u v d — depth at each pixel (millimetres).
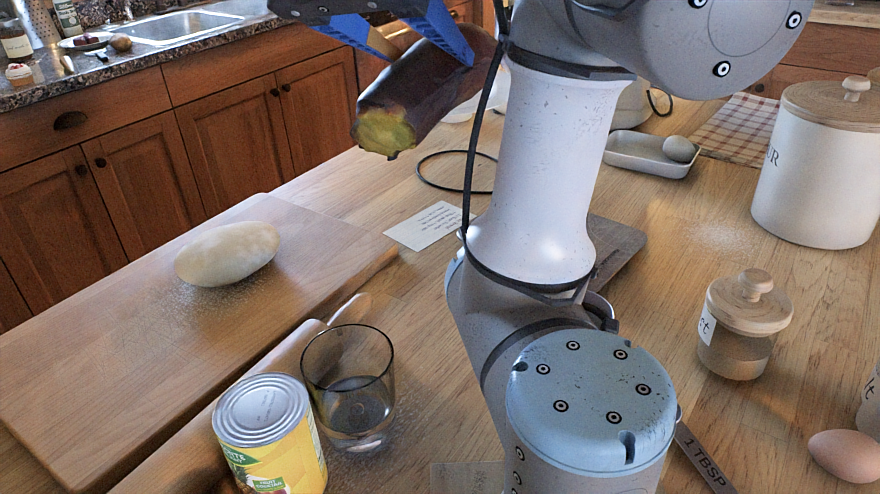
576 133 325
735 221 829
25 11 1930
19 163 1629
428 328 671
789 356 605
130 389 583
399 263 783
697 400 564
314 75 2457
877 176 693
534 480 305
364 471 516
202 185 2154
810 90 752
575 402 294
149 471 462
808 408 548
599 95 313
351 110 2698
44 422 552
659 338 638
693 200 884
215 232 731
